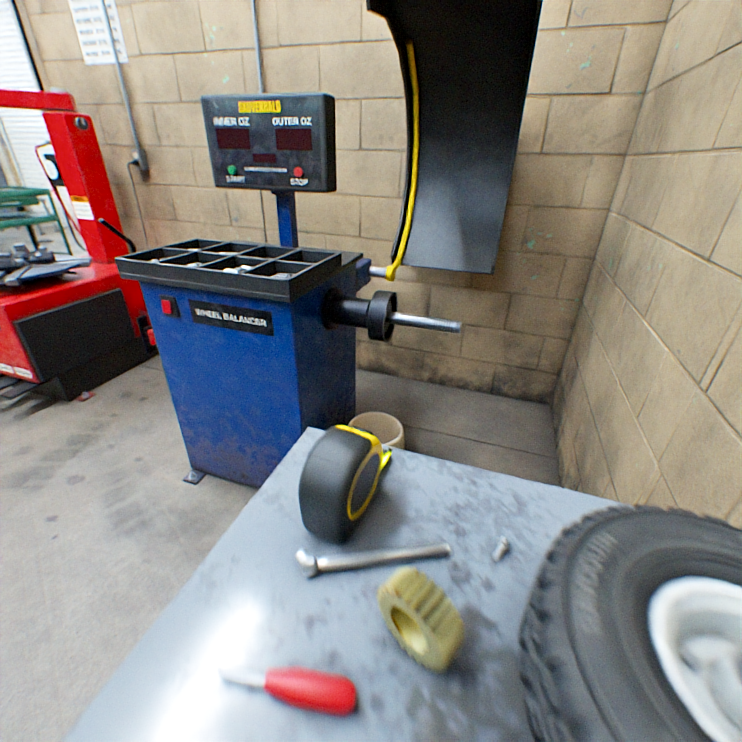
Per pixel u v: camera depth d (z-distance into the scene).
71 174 2.089
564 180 1.614
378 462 0.391
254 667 0.275
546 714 0.220
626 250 1.297
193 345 1.263
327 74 1.723
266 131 1.231
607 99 1.455
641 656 0.216
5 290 1.844
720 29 0.913
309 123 1.177
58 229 6.430
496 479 0.443
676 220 0.958
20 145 6.183
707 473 0.658
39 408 1.974
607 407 1.203
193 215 2.291
